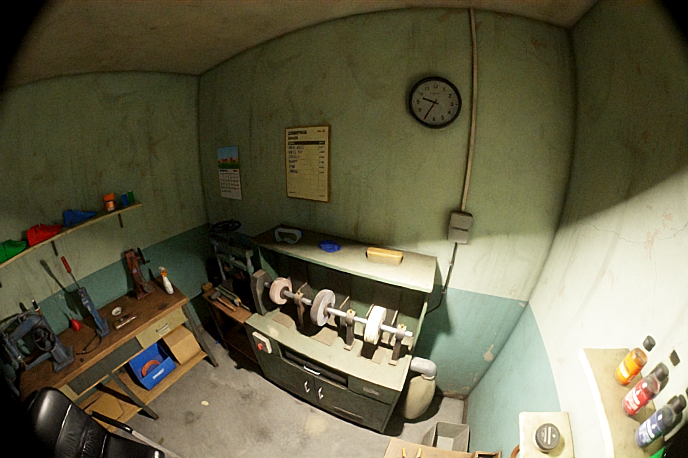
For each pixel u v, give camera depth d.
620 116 0.295
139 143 1.090
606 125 0.380
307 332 1.200
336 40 0.907
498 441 0.586
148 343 0.930
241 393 1.343
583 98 0.490
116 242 1.029
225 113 1.372
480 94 0.754
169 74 1.120
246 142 1.365
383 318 1.026
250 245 1.688
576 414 0.268
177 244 1.589
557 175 0.708
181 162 1.499
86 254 0.779
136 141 1.060
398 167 1.021
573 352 0.432
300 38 0.969
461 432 0.948
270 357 1.261
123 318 0.853
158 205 1.365
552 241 0.797
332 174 1.177
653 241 0.196
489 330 1.074
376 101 0.954
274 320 1.263
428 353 1.308
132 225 1.157
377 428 1.103
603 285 0.385
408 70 0.842
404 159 0.997
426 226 1.057
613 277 0.344
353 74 0.946
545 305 0.738
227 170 1.528
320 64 0.988
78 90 0.465
